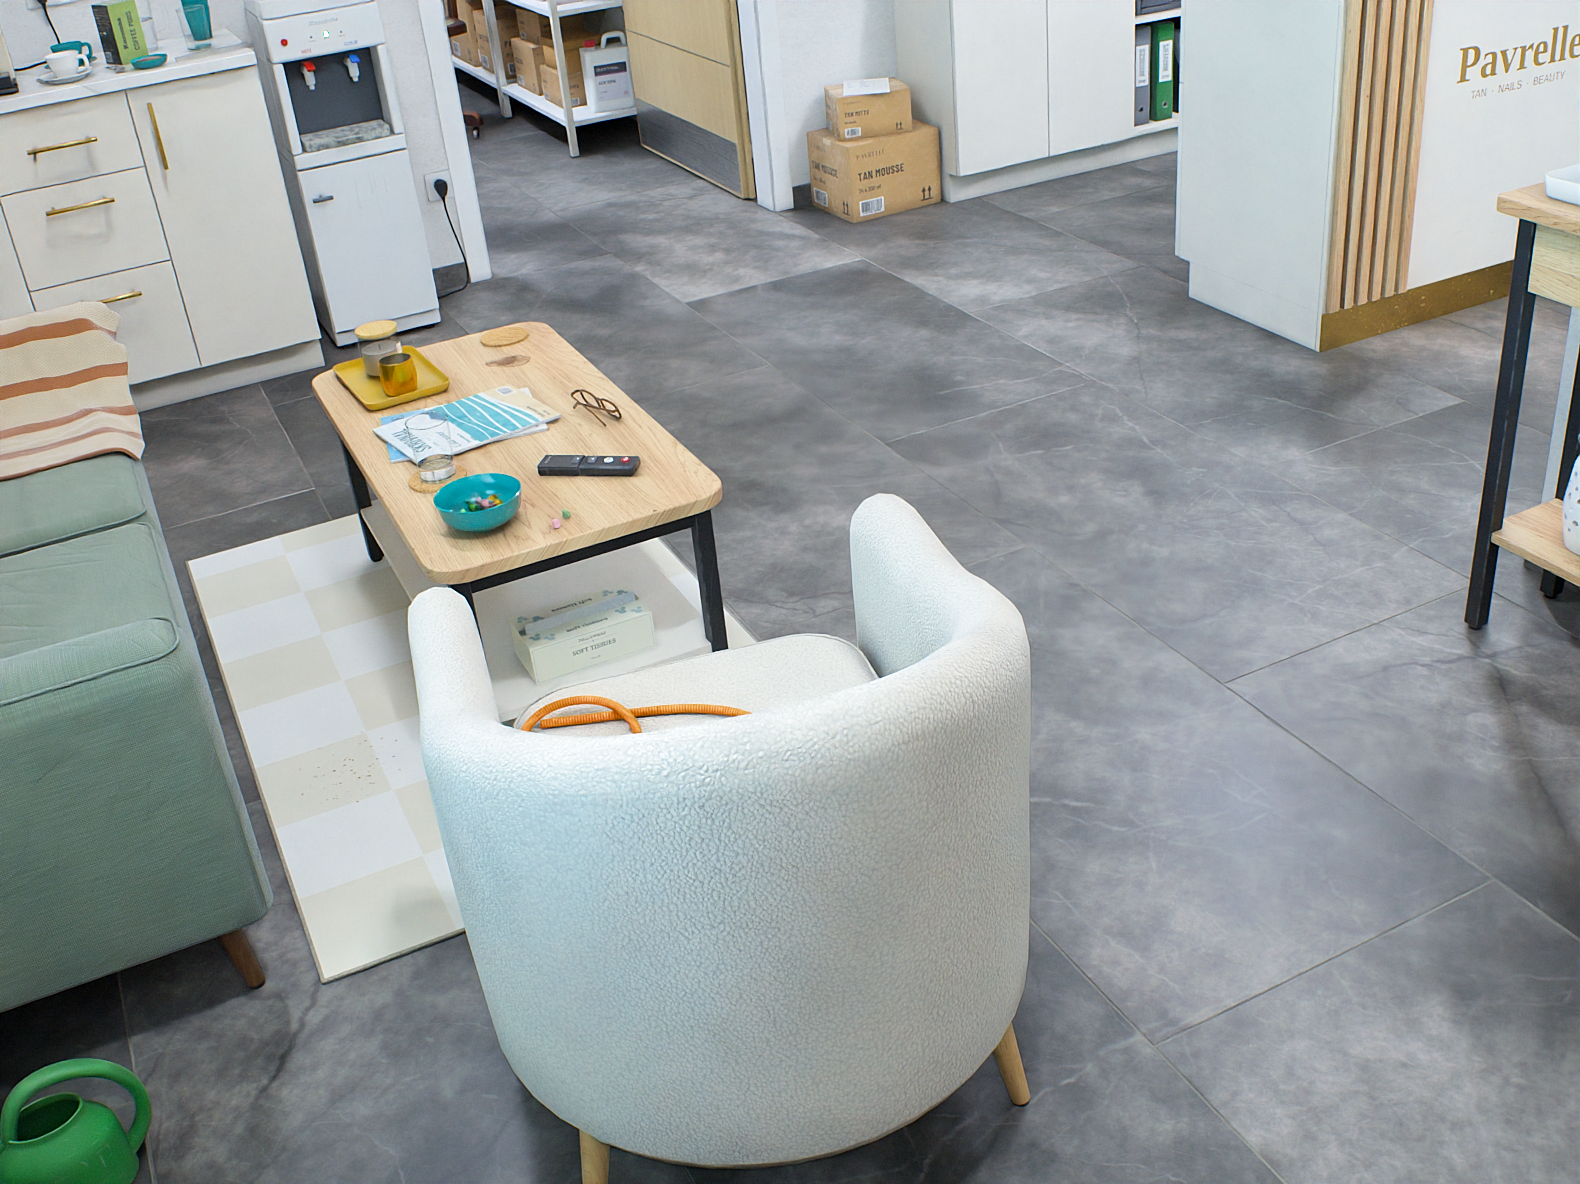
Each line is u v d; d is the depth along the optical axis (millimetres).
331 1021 2174
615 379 4133
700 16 5325
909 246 4869
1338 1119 1876
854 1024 1603
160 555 2509
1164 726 2600
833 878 1481
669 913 1483
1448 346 3851
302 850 2505
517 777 1460
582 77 6310
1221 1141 1866
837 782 1418
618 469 2611
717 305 4557
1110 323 4170
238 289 4170
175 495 3753
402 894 2390
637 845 1438
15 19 4089
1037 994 2104
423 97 4651
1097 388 3810
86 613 2331
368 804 2597
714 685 2039
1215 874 2276
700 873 1449
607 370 4194
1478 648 2711
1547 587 2816
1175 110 5543
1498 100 3803
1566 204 2335
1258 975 2095
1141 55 5316
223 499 3707
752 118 5244
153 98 3880
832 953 1538
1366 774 2442
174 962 2306
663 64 5762
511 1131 1977
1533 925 2123
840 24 5139
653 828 1422
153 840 2011
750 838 1427
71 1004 2244
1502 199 2387
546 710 1987
